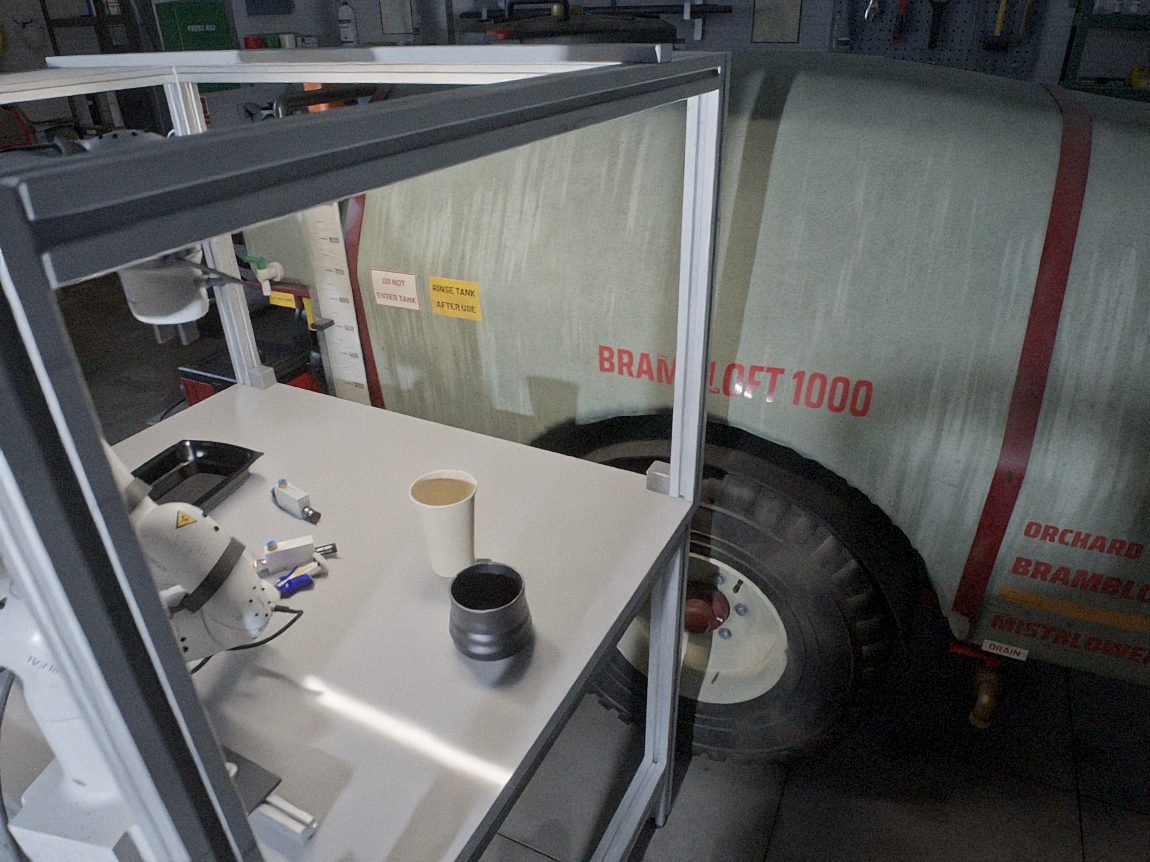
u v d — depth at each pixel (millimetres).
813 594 1368
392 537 1116
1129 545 1098
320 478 1262
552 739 874
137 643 350
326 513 1173
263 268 1579
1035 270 1101
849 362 1200
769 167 1224
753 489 1353
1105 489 1069
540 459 1300
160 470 1239
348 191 399
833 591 1354
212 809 408
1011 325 1113
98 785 622
